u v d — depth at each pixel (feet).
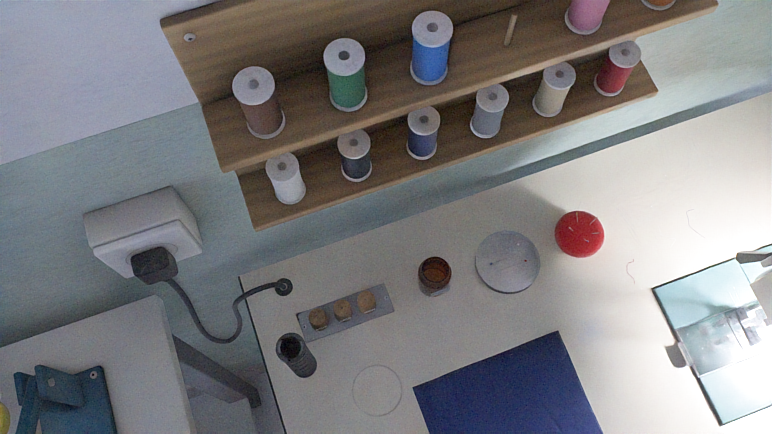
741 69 3.073
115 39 1.535
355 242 3.064
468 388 2.834
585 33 1.869
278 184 2.076
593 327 2.921
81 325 2.821
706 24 2.526
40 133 1.744
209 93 1.783
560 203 3.114
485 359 2.879
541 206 3.110
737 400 2.797
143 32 1.545
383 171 2.248
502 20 1.895
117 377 2.748
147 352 2.780
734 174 3.150
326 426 2.799
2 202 1.965
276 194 2.215
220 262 2.981
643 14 1.895
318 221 2.948
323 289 2.993
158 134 1.930
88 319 2.829
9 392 2.733
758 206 3.096
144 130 1.889
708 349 2.868
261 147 1.774
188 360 3.335
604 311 2.944
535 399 2.818
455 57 1.857
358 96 1.760
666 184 3.138
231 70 1.728
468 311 2.952
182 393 2.744
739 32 2.696
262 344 2.916
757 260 2.526
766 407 2.835
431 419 2.795
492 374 2.852
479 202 3.121
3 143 1.728
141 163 2.036
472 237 3.065
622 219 3.084
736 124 3.236
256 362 5.041
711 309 2.924
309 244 3.168
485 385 2.837
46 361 2.773
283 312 2.961
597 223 2.961
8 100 1.592
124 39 1.544
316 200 2.216
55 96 1.637
